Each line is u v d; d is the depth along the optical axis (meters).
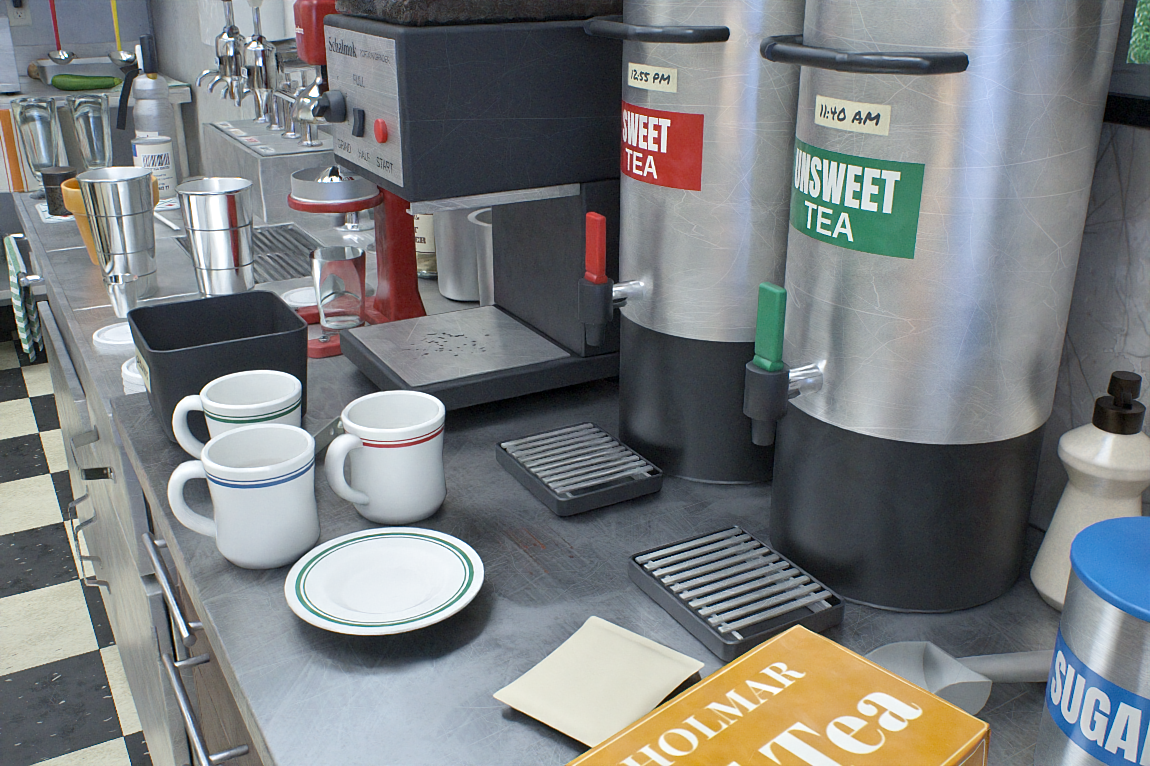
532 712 0.680
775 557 0.829
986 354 0.717
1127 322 0.802
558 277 1.170
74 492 2.463
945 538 0.770
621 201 0.970
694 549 0.840
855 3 0.675
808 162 0.742
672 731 0.482
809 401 0.783
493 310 1.299
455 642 0.762
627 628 0.777
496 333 1.224
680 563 0.822
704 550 0.839
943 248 0.692
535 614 0.794
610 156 1.093
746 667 0.525
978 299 0.702
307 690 0.714
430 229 1.665
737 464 0.971
